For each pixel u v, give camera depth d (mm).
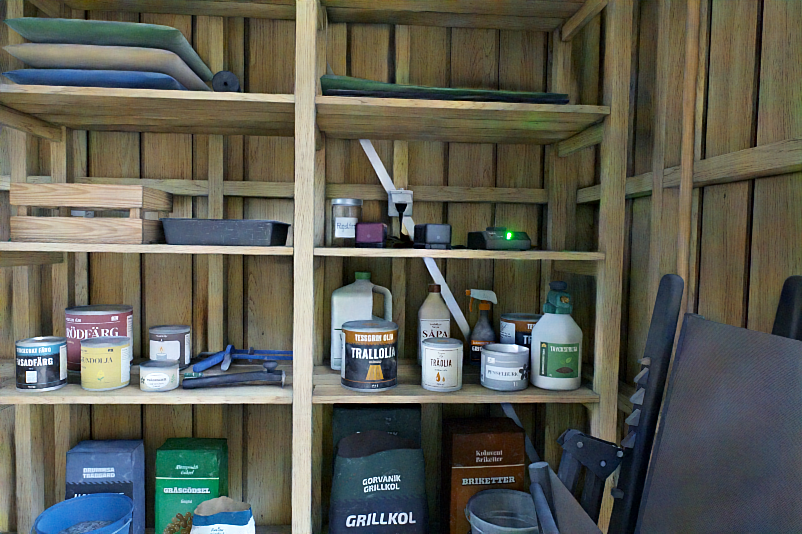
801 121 969
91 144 1768
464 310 1861
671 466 761
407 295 1844
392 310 1773
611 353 1375
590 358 1837
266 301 1812
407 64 1735
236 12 1651
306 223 1304
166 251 1287
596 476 849
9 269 1749
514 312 1874
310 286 1313
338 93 1317
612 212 1356
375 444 1530
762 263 1057
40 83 1285
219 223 1326
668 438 777
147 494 1817
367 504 1388
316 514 1743
